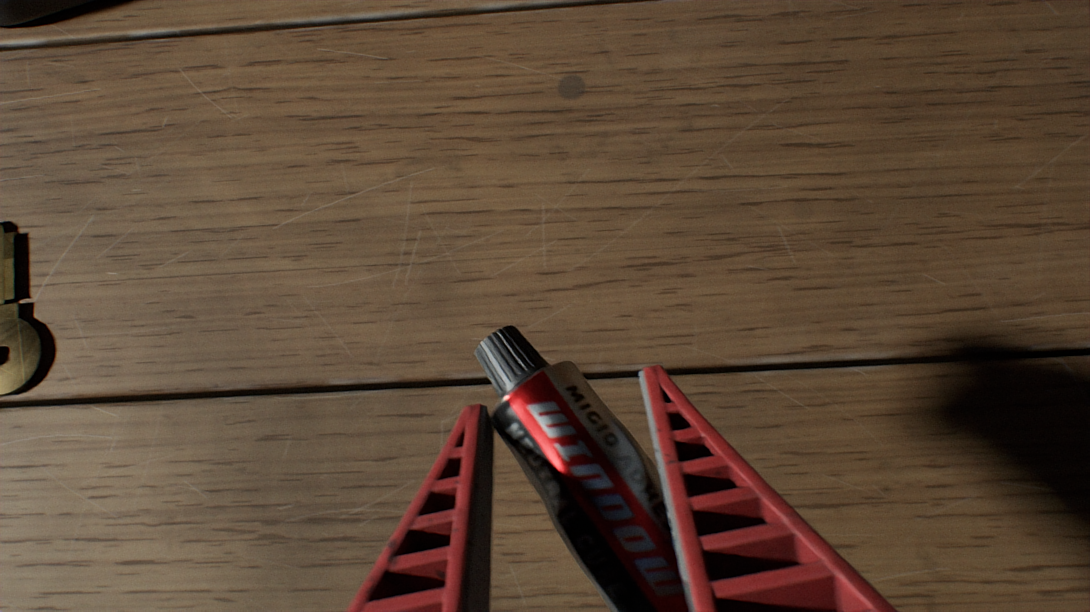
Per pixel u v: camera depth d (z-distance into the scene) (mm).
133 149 292
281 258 278
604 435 188
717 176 273
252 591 254
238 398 269
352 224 279
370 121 288
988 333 255
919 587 240
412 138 285
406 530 168
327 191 283
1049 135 268
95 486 265
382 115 288
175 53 300
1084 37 275
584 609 246
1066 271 258
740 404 256
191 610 254
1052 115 270
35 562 261
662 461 169
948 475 247
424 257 275
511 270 271
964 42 278
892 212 266
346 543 255
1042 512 242
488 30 292
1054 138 268
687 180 274
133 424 269
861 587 129
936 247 263
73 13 307
